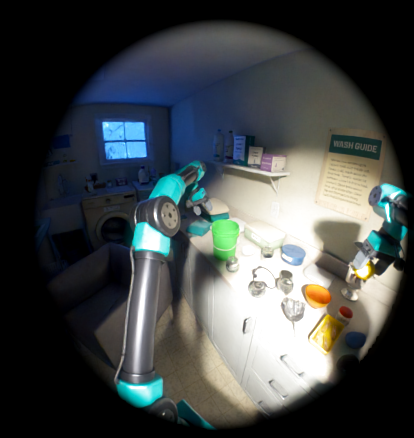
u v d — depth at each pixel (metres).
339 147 0.823
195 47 0.939
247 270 0.965
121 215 2.173
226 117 1.550
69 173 2.232
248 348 0.879
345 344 0.562
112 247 1.462
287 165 1.125
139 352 0.320
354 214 0.825
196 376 1.199
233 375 1.120
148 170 2.739
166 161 3.062
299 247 1.096
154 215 0.404
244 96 1.311
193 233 1.310
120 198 2.133
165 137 2.905
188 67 1.247
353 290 0.764
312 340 0.564
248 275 0.928
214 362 1.306
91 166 2.391
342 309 0.646
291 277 0.884
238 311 0.909
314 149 0.948
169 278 1.383
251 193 1.468
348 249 0.887
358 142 0.739
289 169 1.119
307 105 0.918
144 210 0.418
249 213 1.536
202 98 1.822
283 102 1.043
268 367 0.768
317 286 0.772
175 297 1.911
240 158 1.294
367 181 0.743
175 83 1.615
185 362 1.291
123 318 0.930
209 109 1.752
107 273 1.358
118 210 2.171
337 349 0.549
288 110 1.028
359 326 0.626
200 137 2.016
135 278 0.379
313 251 1.045
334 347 0.558
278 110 1.088
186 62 1.157
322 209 0.980
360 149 0.739
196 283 1.392
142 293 0.364
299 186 1.081
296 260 1.002
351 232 0.859
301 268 0.997
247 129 1.363
